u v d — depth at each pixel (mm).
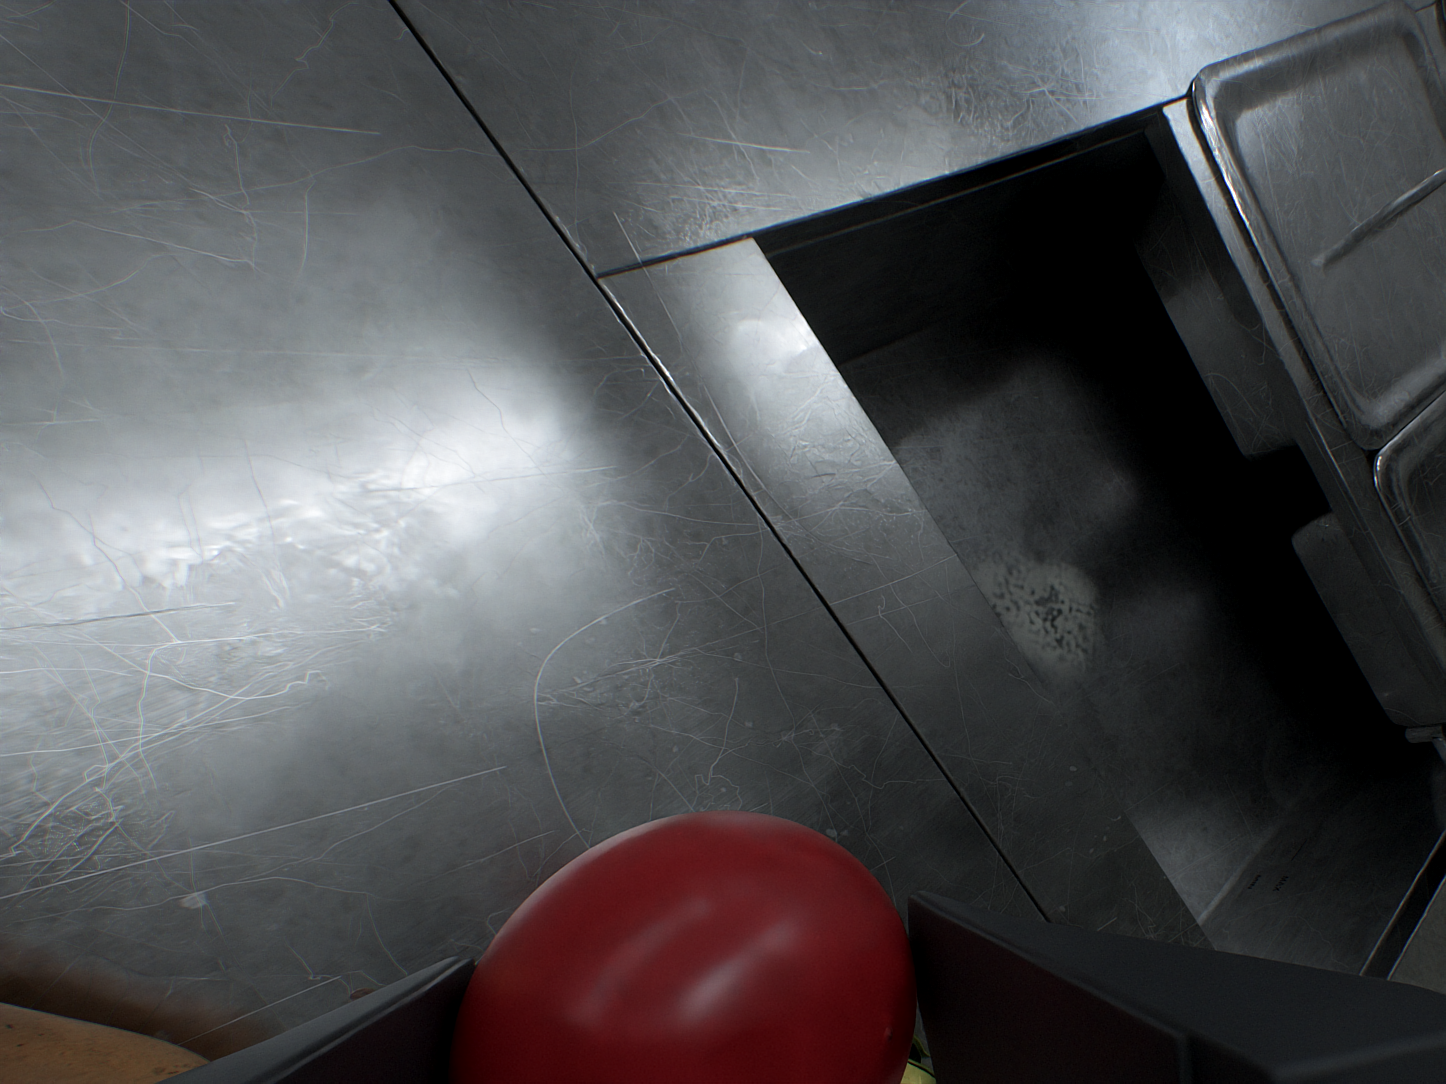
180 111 248
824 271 405
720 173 331
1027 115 431
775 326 334
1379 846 605
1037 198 498
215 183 248
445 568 259
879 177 374
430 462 262
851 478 342
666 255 314
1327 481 554
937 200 414
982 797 353
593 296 297
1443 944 524
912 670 344
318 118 264
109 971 213
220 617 232
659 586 293
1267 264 527
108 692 220
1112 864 388
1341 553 629
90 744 217
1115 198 599
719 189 330
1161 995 61
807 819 309
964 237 479
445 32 287
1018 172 447
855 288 447
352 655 244
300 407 248
